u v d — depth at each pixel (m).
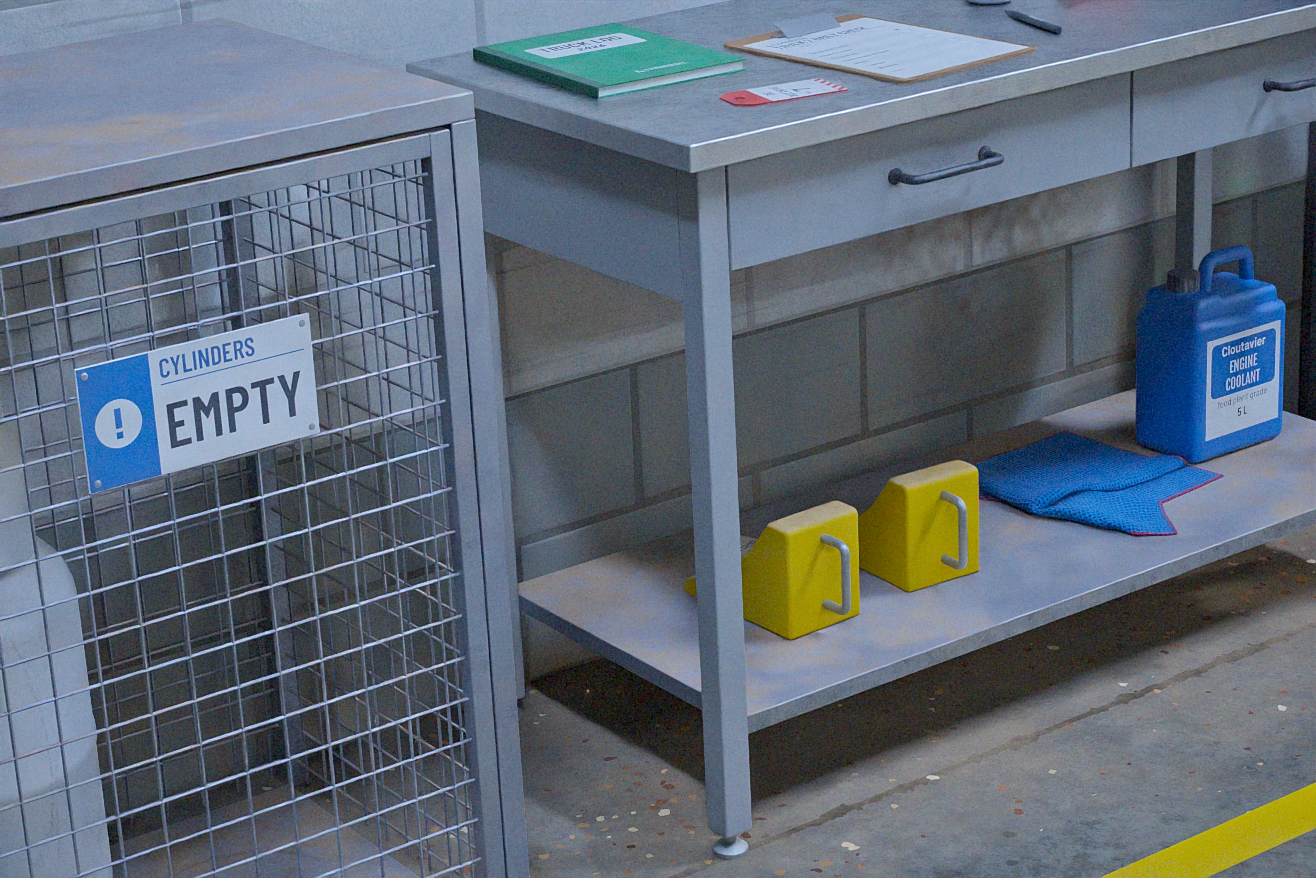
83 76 3.104
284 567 3.593
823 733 3.758
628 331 3.898
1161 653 3.942
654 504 4.005
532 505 3.877
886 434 4.233
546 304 3.805
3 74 3.134
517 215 3.480
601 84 3.330
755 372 4.051
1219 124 3.624
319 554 3.694
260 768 3.019
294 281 3.568
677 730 3.788
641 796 3.614
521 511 3.869
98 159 2.748
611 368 3.899
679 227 3.203
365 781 3.691
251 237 3.445
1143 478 4.046
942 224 4.192
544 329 3.814
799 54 3.474
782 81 3.361
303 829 3.561
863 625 3.638
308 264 3.317
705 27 3.670
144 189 2.771
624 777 3.666
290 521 3.654
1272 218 4.615
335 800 3.087
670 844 3.490
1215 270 4.566
